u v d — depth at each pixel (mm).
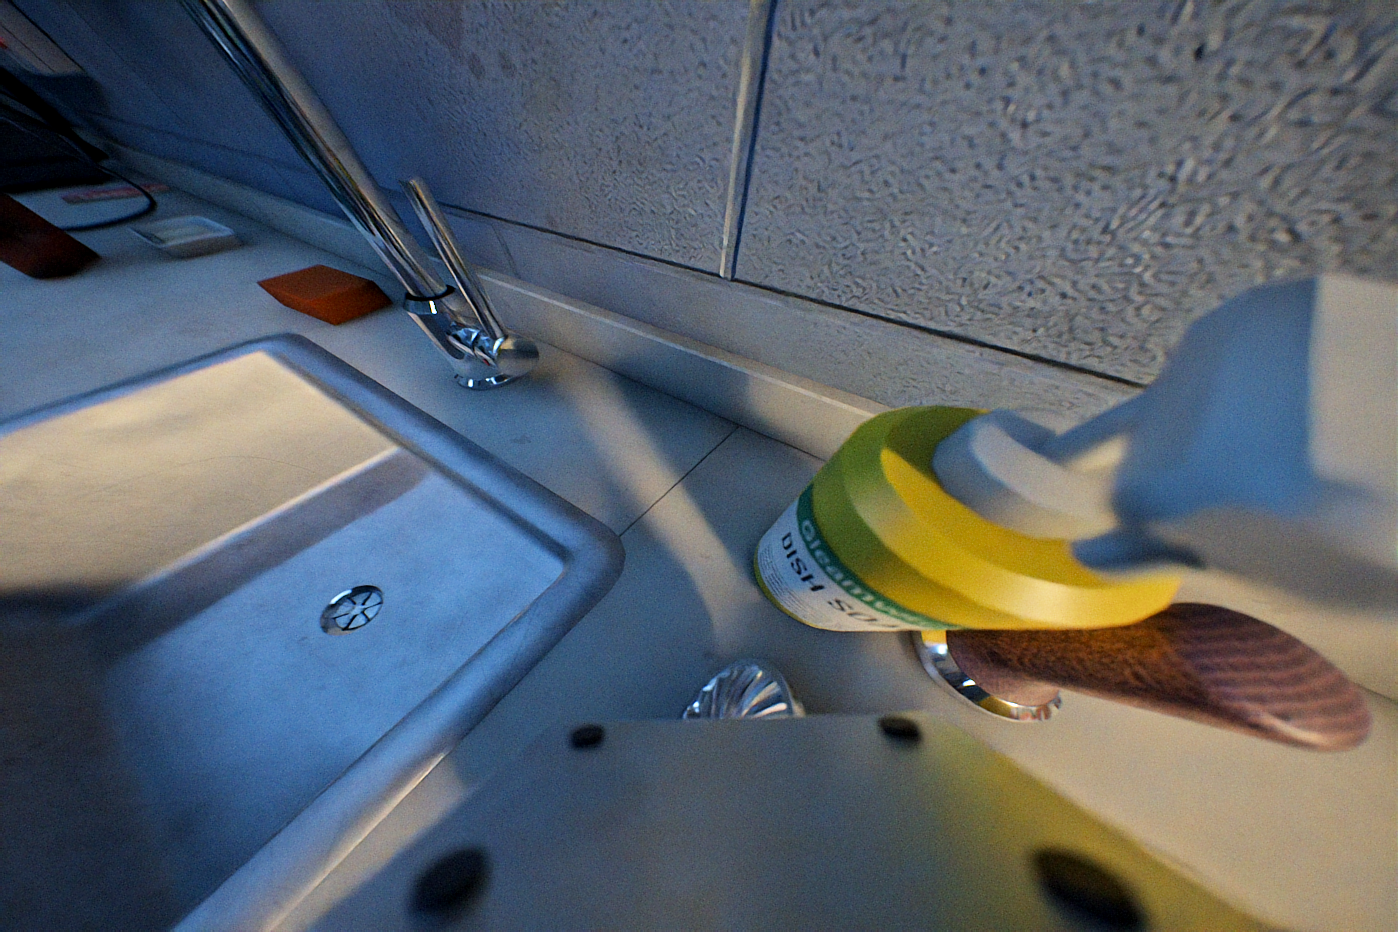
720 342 217
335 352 306
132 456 288
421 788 125
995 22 83
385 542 374
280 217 454
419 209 143
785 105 115
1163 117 81
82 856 209
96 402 260
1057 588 59
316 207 404
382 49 184
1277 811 122
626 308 241
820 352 183
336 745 264
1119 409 53
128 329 328
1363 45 65
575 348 292
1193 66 75
